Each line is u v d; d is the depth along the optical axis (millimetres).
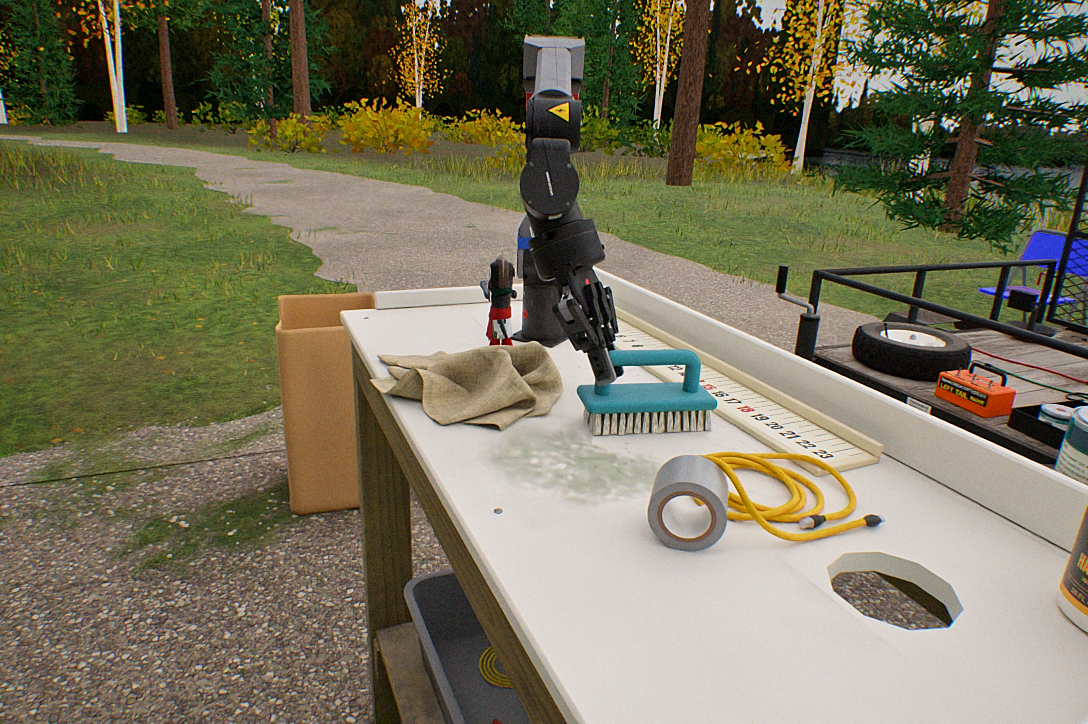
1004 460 624
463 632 1351
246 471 2463
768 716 405
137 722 1419
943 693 424
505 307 904
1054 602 513
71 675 1525
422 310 1221
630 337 1094
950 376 2210
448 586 1316
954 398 2197
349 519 2207
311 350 2054
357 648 1671
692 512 598
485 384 838
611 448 738
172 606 1770
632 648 456
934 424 689
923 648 463
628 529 592
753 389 896
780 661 449
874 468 718
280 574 1924
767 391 871
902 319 3087
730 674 436
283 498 2305
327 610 1794
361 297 2470
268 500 2287
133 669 1558
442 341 1060
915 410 715
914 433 712
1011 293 3353
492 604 587
